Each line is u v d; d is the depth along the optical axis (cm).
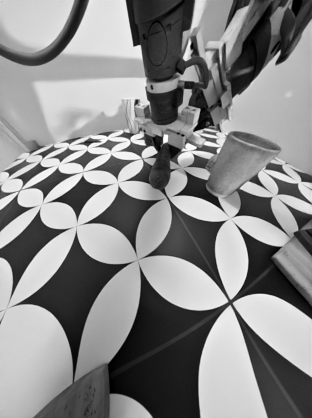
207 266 12.4
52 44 9.1
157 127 18.0
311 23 22.3
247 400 6.4
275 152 10.0
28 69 24.5
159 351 7.9
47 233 14.9
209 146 36.1
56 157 31.5
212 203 18.8
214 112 17.5
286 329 8.4
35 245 13.6
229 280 11.3
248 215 17.1
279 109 28.6
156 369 7.2
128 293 10.7
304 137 26.0
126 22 24.3
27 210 17.7
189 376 6.9
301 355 7.5
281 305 9.5
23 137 34.8
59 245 13.8
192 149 33.7
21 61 8.2
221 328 8.7
